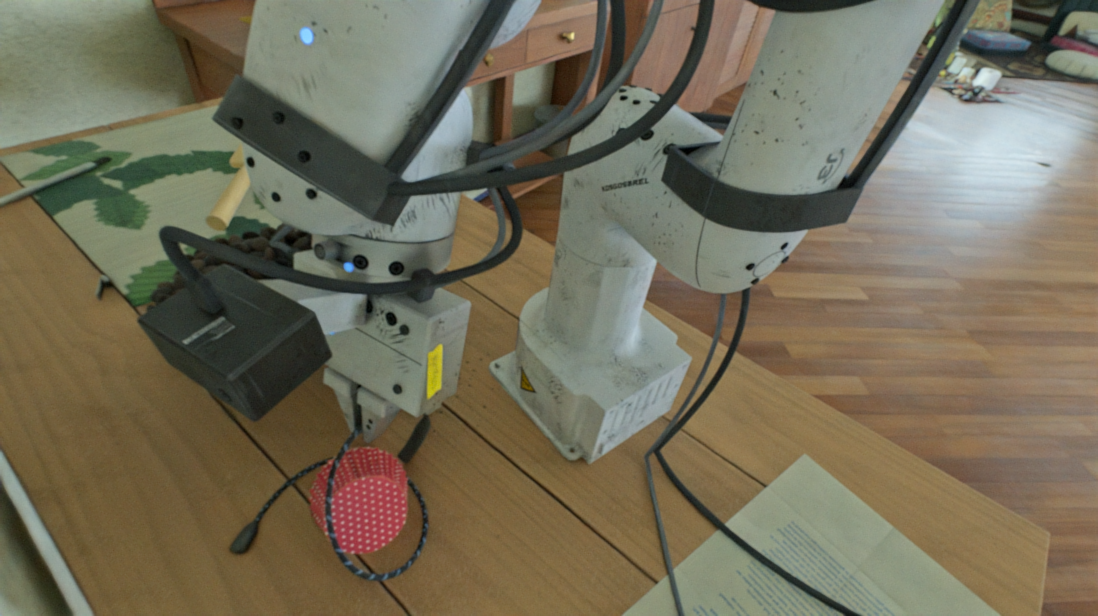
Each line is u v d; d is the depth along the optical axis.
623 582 0.404
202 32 1.189
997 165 3.111
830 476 0.490
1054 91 4.273
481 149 0.300
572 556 0.415
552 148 2.435
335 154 0.210
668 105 0.210
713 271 0.295
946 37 0.234
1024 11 6.106
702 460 0.489
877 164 0.266
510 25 0.247
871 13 0.207
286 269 0.227
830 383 1.722
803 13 0.211
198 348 0.232
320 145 0.208
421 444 0.455
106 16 1.235
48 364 0.495
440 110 0.212
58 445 0.439
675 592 0.398
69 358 0.502
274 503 0.422
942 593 0.423
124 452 0.440
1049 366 1.886
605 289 0.411
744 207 0.260
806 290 2.067
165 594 0.369
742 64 3.386
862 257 2.273
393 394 0.322
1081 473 1.561
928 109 3.691
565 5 1.658
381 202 0.218
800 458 0.501
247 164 0.227
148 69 1.344
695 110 2.996
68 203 0.667
